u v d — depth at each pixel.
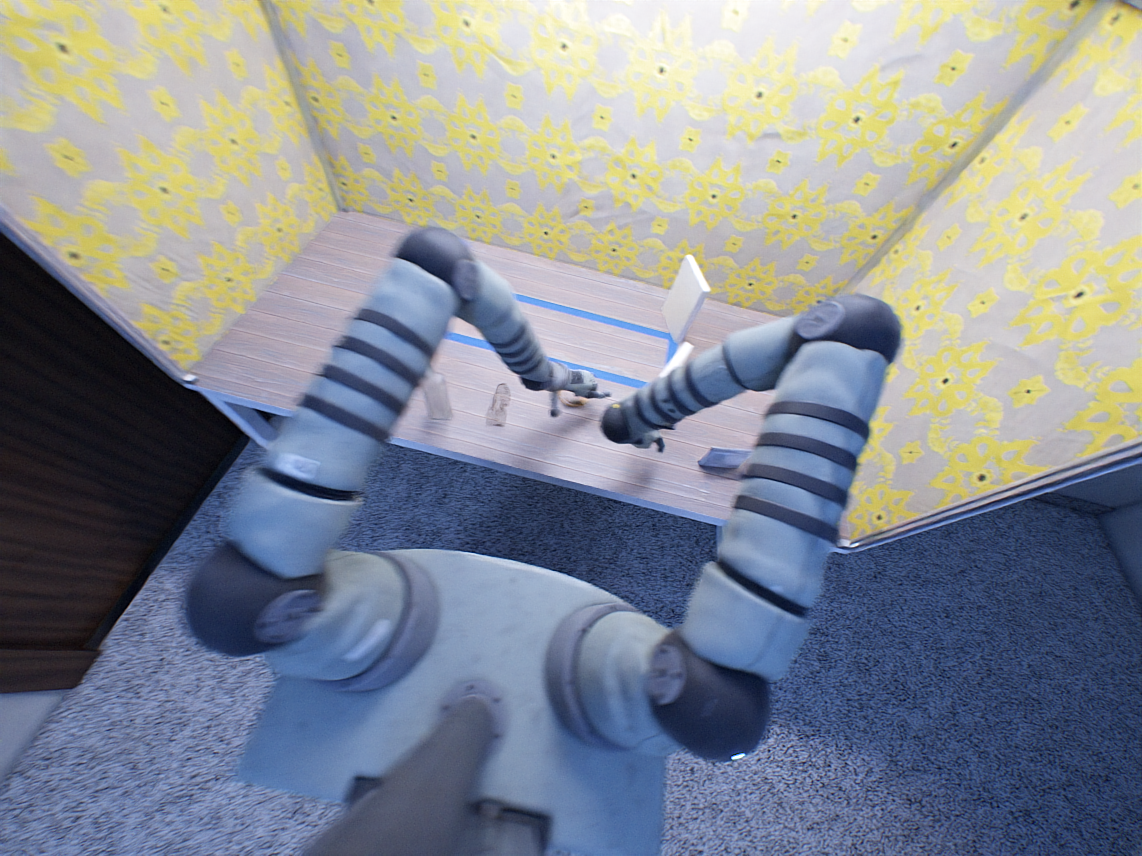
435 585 0.584
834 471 0.371
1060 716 1.583
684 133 0.993
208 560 0.361
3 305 0.934
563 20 0.866
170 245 0.877
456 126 1.091
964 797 1.406
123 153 0.752
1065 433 0.609
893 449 0.925
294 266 1.222
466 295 0.474
